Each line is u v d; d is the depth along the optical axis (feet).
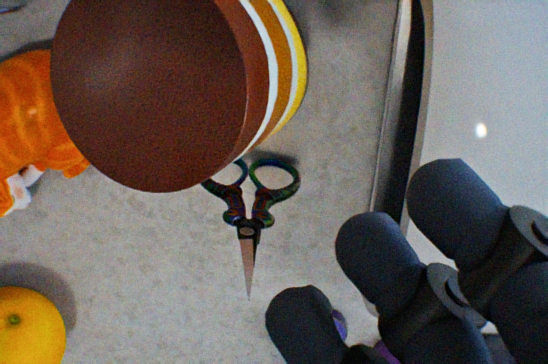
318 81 1.031
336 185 1.123
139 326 1.249
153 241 1.156
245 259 0.784
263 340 1.283
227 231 1.155
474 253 0.241
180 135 0.698
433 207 0.252
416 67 0.998
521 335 0.214
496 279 0.234
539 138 0.765
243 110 0.662
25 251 1.152
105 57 0.702
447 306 0.266
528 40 0.746
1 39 0.965
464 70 0.762
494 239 0.237
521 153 0.773
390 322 0.287
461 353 0.252
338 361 0.289
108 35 0.692
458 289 0.282
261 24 0.716
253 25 0.692
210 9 0.640
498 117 0.762
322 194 1.130
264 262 1.192
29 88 0.866
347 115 1.062
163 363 1.299
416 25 0.966
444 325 0.263
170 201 1.119
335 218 1.155
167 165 0.717
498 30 0.750
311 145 1.084
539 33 0.747
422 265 0.286
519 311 0.215
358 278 0.295
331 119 1.064
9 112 0.869
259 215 0.885
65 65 0.725
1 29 0.958
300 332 0.296
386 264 0.286
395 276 0.284
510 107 0.755
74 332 1.248
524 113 0.757
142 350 1.279
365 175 1.117
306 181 1.116
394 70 0.999
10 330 1.019
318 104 1.050
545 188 0.792
